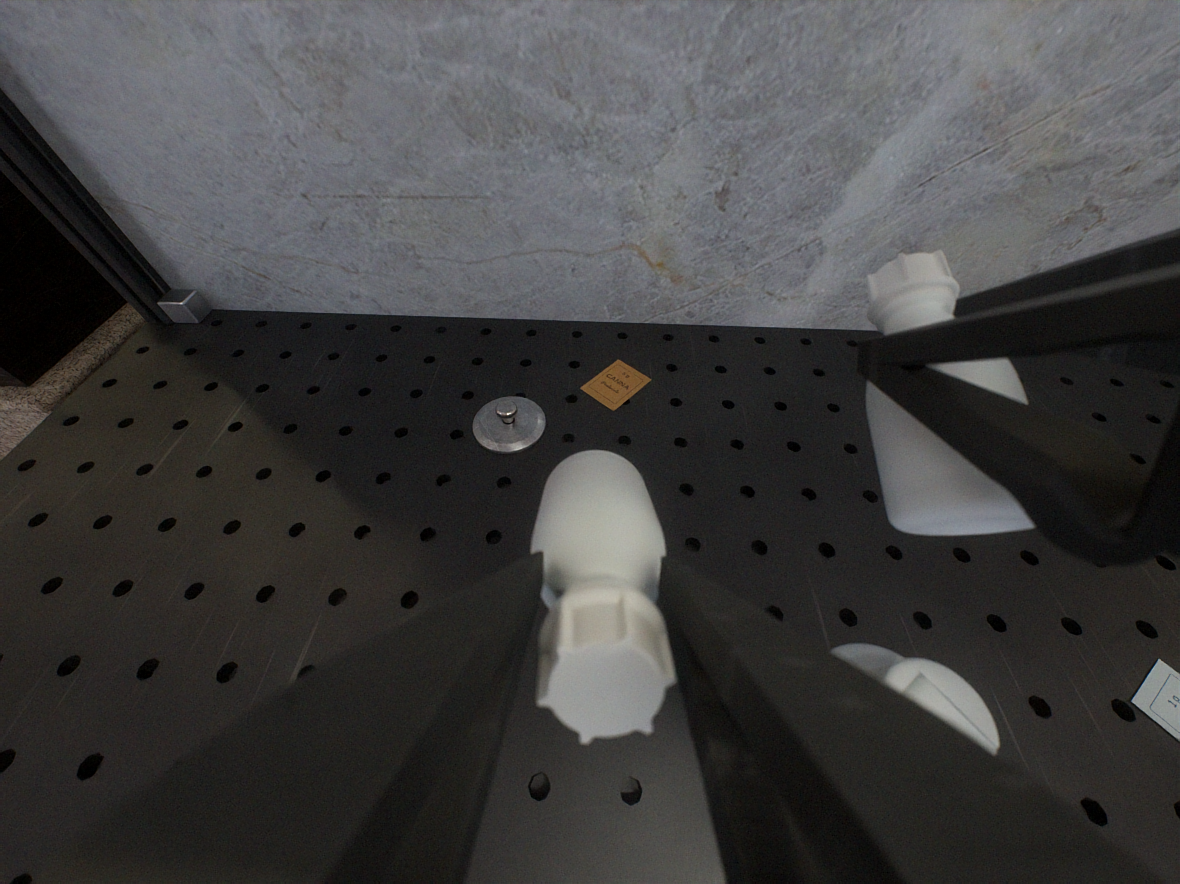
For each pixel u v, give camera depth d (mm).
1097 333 72
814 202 389
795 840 61
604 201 395
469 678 56
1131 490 85
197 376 438
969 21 294
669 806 238
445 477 373
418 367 450
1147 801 242
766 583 315
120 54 324
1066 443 89
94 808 235
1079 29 295
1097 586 316
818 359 465
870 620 300
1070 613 304
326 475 376
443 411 413
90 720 259
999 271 435
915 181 373
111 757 248
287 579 312
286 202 406
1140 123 335
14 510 343
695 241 422
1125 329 69
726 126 346
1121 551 79
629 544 104
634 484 133
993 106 330
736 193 386
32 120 360
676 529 340
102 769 245
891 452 132
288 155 374
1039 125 339
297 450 383
